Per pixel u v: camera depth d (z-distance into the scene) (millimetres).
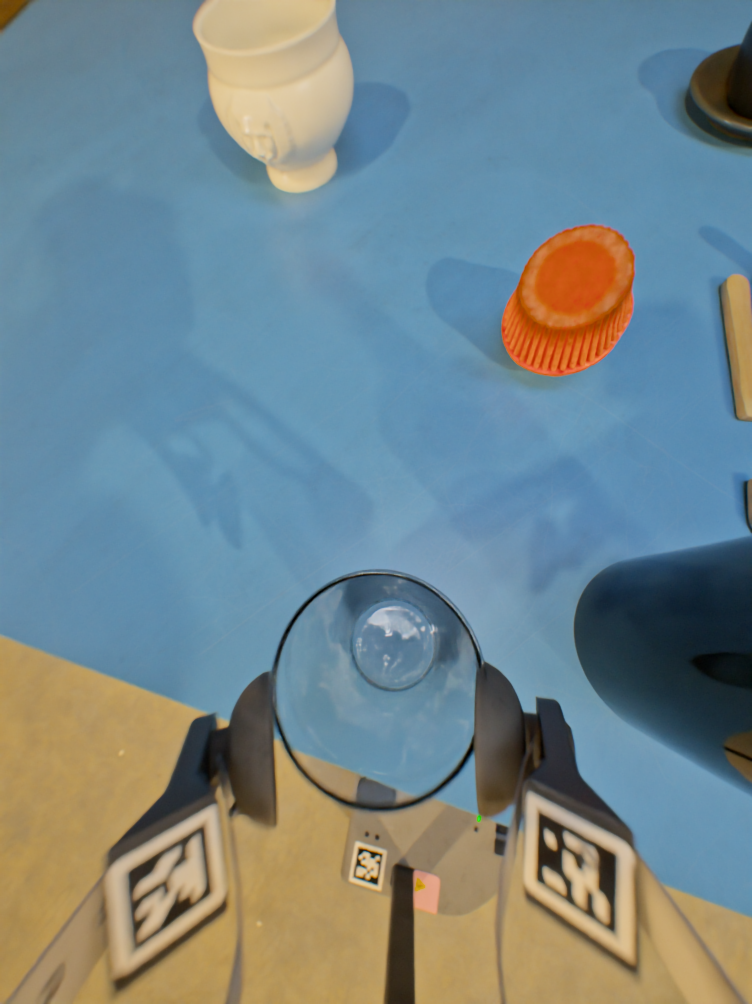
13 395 280
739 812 164
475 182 306
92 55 434
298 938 713
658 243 268
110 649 213
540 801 69
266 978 699
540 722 91
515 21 375
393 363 257
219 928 729
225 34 269
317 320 276
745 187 277
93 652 213
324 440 243
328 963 697
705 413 224
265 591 215
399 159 324
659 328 246
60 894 771
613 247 173
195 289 298
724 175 283
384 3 410
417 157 323
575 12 370
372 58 378
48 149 381
